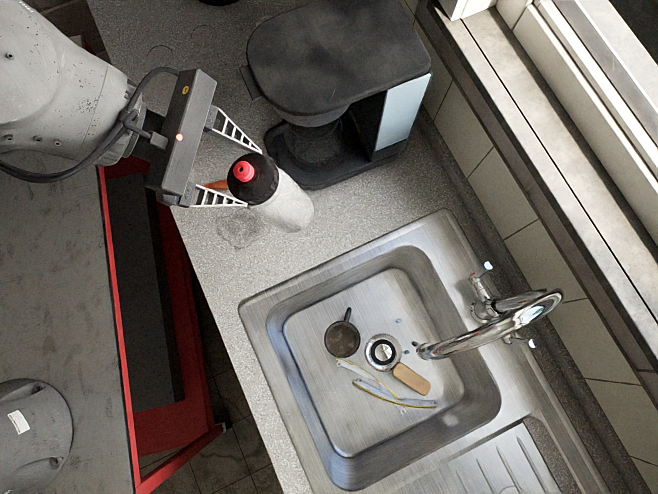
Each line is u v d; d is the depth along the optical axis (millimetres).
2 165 374
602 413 772
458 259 878
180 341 1512
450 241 888
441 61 779
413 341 995
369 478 800
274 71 615
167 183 390
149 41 1007
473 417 854
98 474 851
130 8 1029
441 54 781
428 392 948
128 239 1498
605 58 582
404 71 611
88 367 901
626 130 566
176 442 1432
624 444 754
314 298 980
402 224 899
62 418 855
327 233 894
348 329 1007
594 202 604
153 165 401
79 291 940
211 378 1691
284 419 801
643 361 625
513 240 811
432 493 779
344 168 884
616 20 675
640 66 655
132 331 1421
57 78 335
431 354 562
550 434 799
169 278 1566
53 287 942
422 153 939
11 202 989
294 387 849
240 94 973
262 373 825
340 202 910
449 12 671
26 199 991
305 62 617
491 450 797
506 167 729
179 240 1618
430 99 881
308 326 1014
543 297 516
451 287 864
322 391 979
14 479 760
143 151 436
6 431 743
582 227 596
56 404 860
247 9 1029
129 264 1476
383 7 636
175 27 1016
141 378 1385
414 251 907
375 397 976
